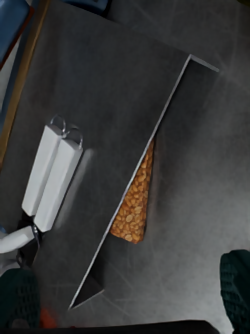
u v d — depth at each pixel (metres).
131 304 0.350
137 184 0.314
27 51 0.335
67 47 0.294
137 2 0.313
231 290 0.106
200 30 0.272
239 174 0.261
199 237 0.289
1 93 0.499
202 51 0.273
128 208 0.324
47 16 0.311
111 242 0.363
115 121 0.262
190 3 0.275
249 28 0.244
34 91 0.332
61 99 0.304
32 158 0.343
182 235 0.301
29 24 0.344
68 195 0.308
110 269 0.367
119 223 0.333
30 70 0.335
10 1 0.259
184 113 0.290
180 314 0.308
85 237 0.297
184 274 0.302
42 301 0.470
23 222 0.348
